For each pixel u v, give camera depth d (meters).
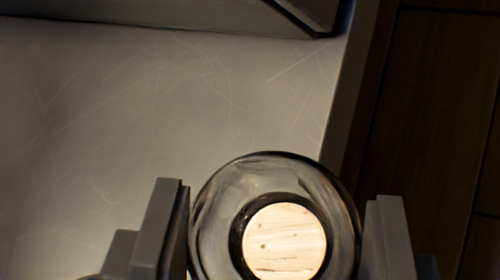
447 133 1.290
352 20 0.508
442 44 1.324
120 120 0.571
